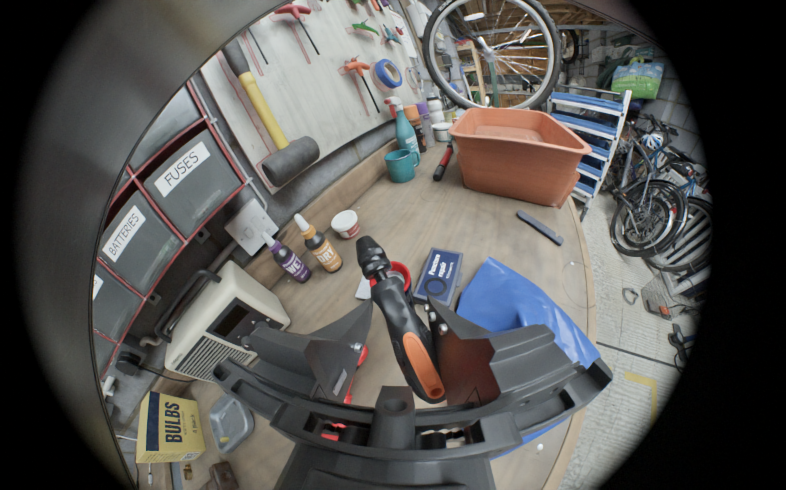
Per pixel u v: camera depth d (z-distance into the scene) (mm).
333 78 309
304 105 289
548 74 200
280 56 202
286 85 243
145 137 95
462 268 232
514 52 1482
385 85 399
